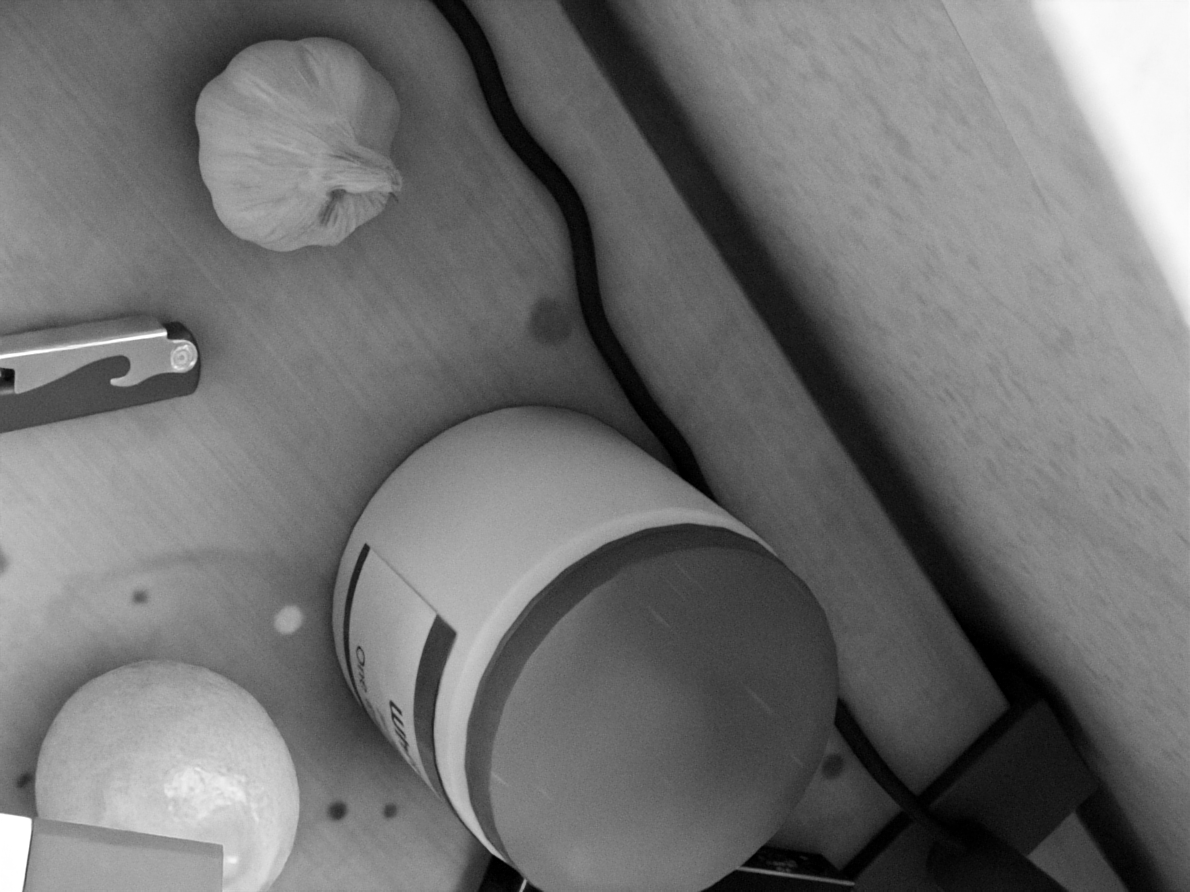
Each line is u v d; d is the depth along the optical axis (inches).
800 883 29.01
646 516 23.11
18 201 22.19
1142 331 14.51
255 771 22.50
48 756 22.87
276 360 24.05
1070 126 13.25
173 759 22.15
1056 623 28.72
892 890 30.54
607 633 22.51
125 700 22.69
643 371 26.25
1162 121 13.32
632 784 23.29
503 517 23.54
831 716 24.22
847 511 28.36
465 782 23.11
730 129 25.01
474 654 22.72
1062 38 12.82
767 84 22.98
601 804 23.21
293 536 24.85
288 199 21.78
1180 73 13.25
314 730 25.83
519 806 22.69
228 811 22.25
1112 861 36.13
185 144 22.78
